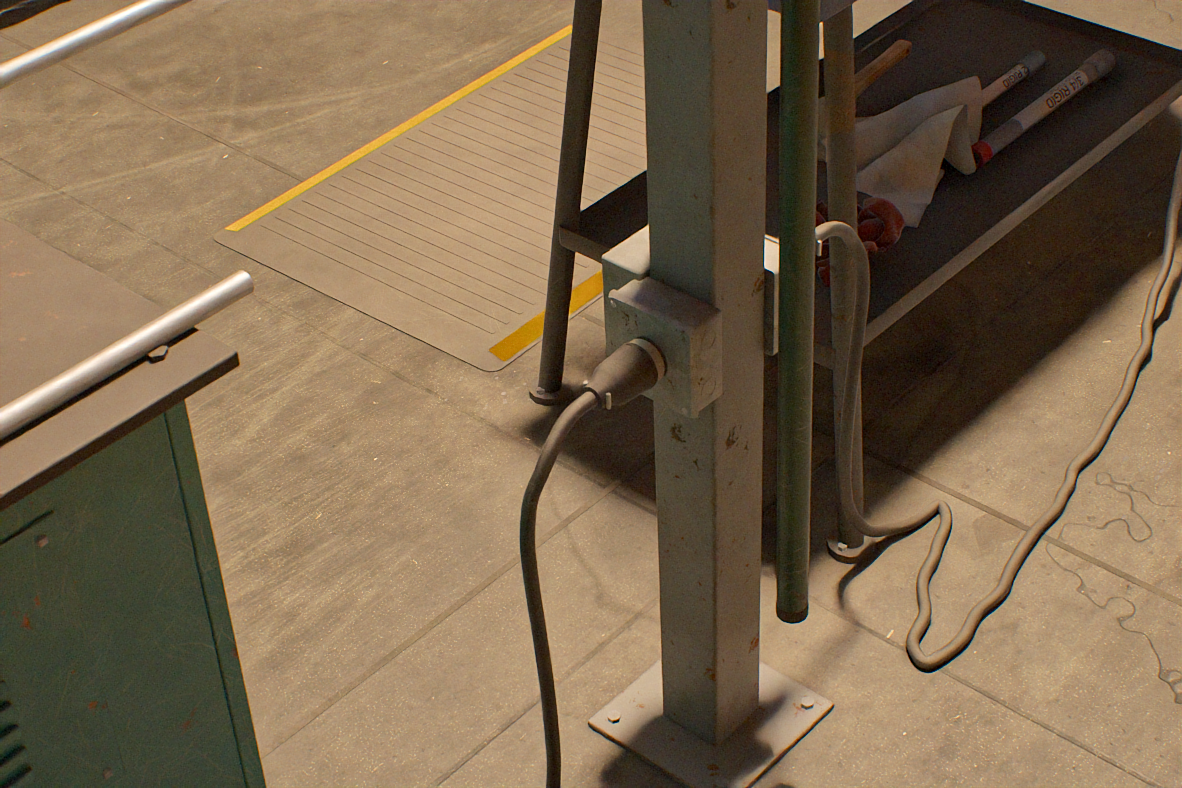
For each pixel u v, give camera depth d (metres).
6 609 1.336
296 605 2.448
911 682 2.302
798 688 2.291
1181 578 2.420
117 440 1.317
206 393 2.799
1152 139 3.235
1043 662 2.318
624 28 3.621
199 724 1.541
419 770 2.227
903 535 2.502
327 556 2.517
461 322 2.887
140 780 1.513
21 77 1.576
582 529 2.537
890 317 2.405
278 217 3.133
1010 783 2.176
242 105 3.454
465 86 3.468
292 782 2.221
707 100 1.728
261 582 2.484
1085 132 2.751
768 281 1.909
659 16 1.718
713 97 1.724
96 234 3.143
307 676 2.351
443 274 2.988
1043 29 2.994
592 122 3.330
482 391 2.776
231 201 3.204
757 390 1.980
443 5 3.725
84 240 3.130
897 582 2.435
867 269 2.130
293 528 2.563
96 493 1.362
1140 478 2.570
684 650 2.170
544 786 2.201
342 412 2.752
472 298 2.935
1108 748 2.210
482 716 2.288
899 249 2.541
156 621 1.458
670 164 1.801
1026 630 2.360
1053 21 2.993
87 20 3.738
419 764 2.234
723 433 1.962
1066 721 2.244
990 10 3.050
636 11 3.672
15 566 1.328
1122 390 2.693
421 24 3.667
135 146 3.357
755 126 1.792
